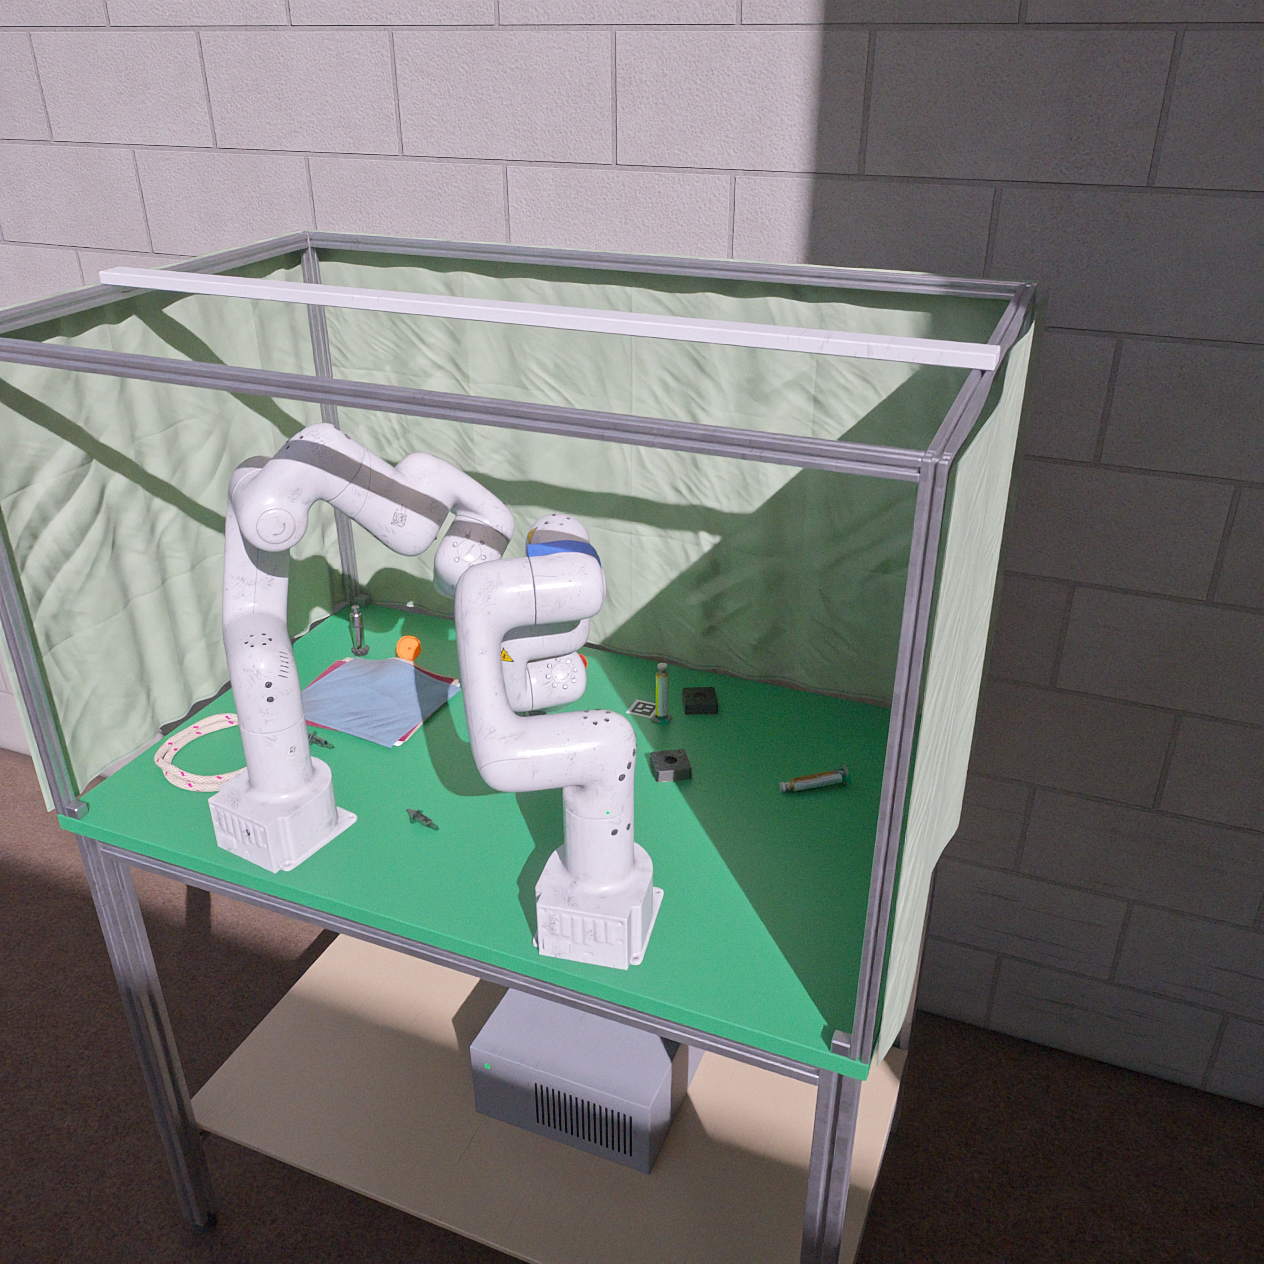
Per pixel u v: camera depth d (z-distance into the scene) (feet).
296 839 4.792
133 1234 6.496
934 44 5.331
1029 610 6.341
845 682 5.953
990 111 5.362
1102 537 6.015
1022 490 6.069
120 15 6.910
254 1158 6.920
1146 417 5.679
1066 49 5.141
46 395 4.744
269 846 4.715
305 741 4.819
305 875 4.772
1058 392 5.787
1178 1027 7.140
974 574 3.523
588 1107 5.861
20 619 4.707
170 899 8.942
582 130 6.138
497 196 6.486
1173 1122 7.091
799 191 5.846
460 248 5.617
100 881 5.356
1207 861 6.582
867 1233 6.467
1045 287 5.599
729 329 3.882
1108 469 5.855
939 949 7.589
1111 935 7.038
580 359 5.743
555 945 4.298
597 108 6.056
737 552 5.868
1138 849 6.716
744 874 4.756
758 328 3.891
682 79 5.828
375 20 6.314
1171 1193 6.669
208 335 5.532
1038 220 5.483
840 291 5.092
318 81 6.601
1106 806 6.676
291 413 6.201
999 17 5.187
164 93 7.028
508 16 6.027
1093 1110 7.173
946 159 5.522
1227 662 6.048
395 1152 6.046
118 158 7.367
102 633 5.249
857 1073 3.928
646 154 6.062
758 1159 5.992
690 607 6.099
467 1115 6.244
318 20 6.441
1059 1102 7.227
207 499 5.733
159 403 5.329
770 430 5.494
